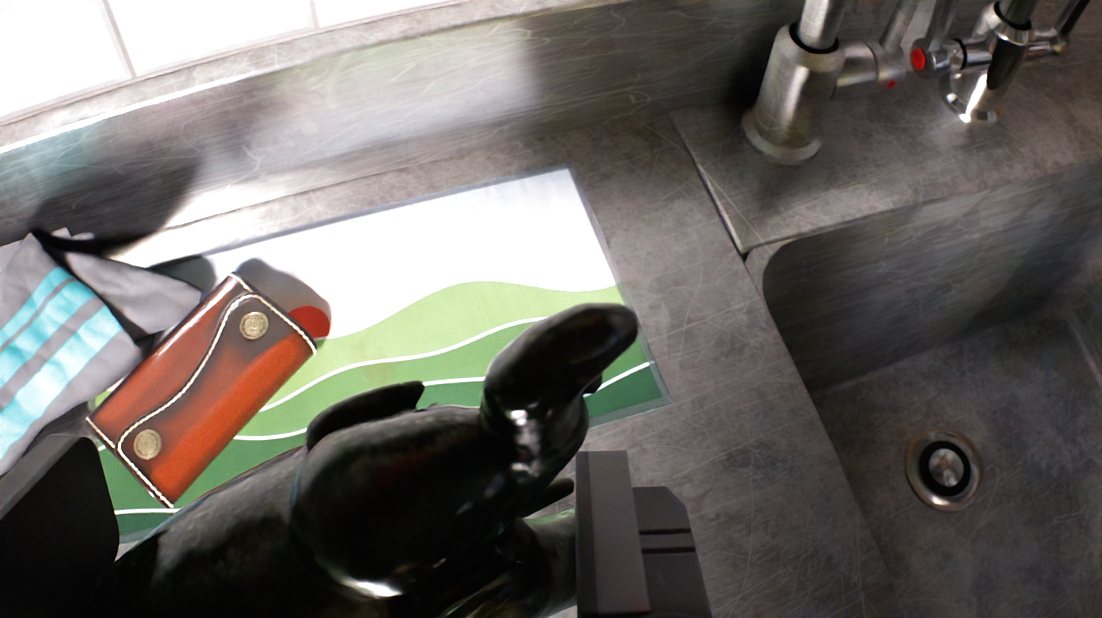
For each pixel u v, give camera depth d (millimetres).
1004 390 743
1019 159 534
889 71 483
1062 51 522
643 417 421
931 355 759
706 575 380
